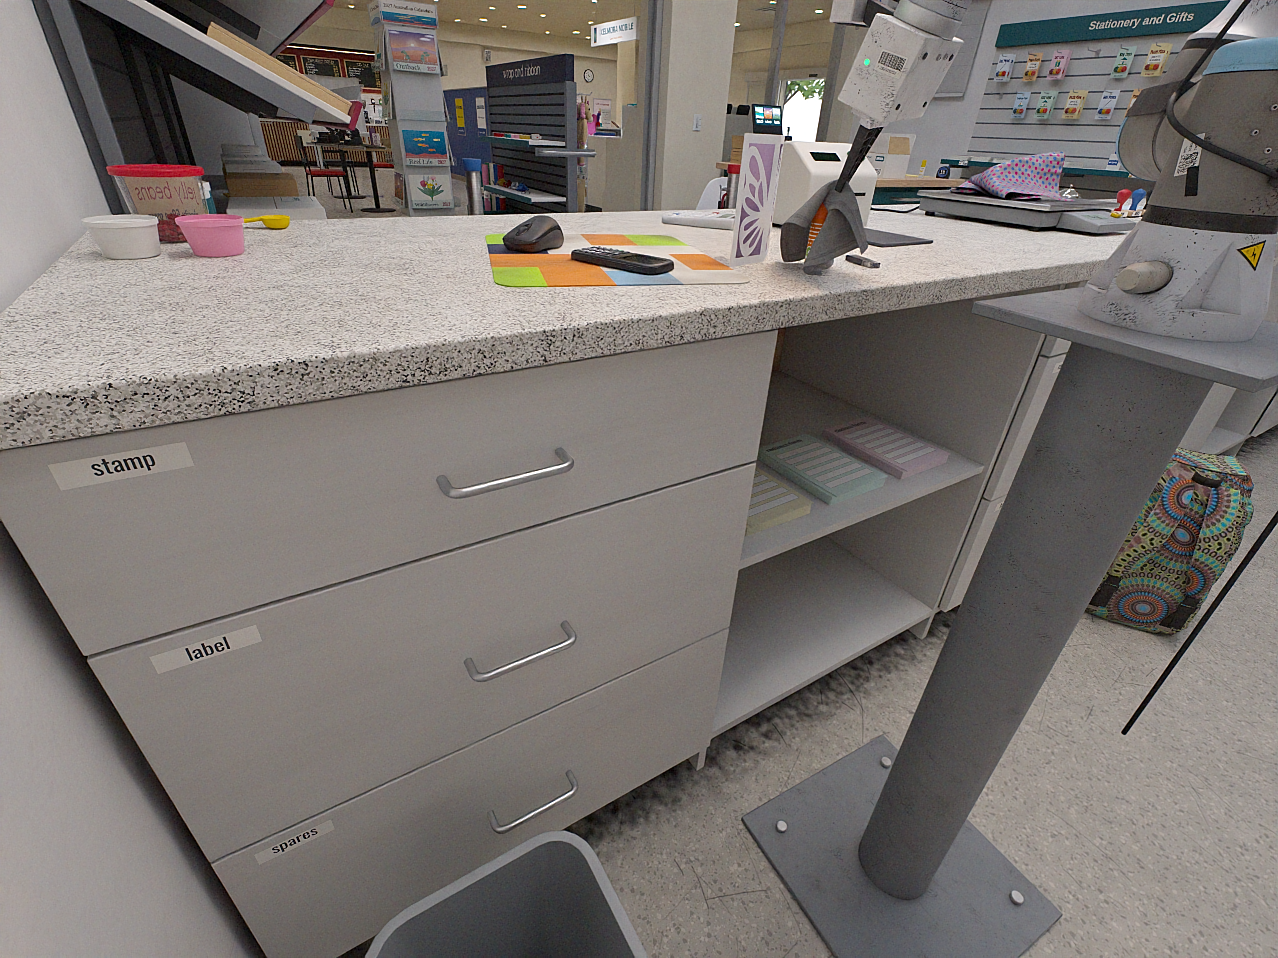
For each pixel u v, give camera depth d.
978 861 1.011
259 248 0.757
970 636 0.716
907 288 0.753
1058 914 0.946
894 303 0.753
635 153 5.071
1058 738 1.245
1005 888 0.976
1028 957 0.905
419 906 0.634
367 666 0.598
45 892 0.362
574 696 0.801
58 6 0.908
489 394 0.534
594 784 0.929
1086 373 0.549
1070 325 0.506
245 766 0.575
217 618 0.501
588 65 18.458
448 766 0.730
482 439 0.551
